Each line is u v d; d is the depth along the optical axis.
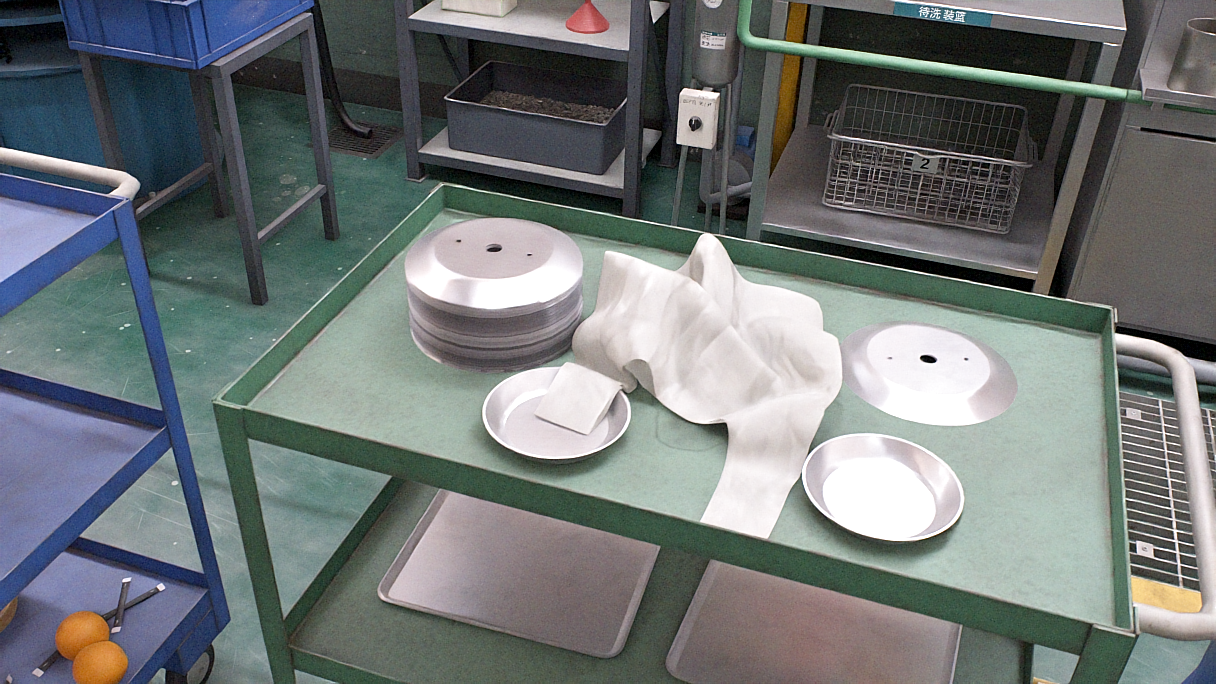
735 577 1.358
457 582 1.339
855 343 1.184
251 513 1.099
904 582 0.878
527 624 1.289
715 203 3.238
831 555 0.889
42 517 1.412
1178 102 2.134
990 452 1.055
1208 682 1.166
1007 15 2.297
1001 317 1.250
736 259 1.325
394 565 1.349
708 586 1.343
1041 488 1.015
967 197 2.818
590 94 3.427
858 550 0.943
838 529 0.964
